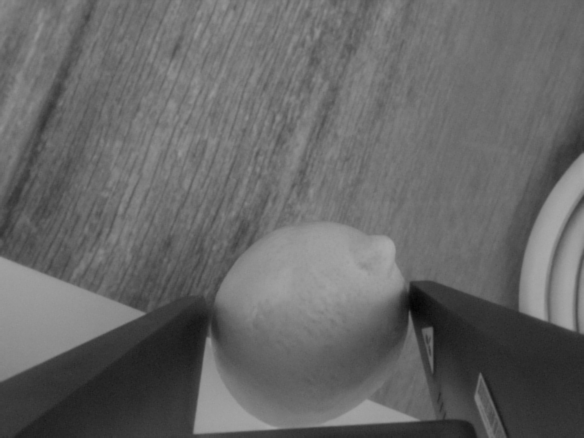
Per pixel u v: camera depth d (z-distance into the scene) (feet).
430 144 0.712
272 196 0.710
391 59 0.722
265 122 0.718
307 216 0.707
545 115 0.713
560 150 0.709
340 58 0.724
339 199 0.708
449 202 0.706
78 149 0.719
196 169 0.714
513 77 0.718
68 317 0.703
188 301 0.457
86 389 0.237
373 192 0.708
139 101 0.723
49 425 0.203
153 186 0.713
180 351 0.398
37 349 0.700
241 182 0.712
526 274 0.669
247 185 0.711
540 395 0.210
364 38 0.725
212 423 0.689
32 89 0.726
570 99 0.714
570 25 0.722
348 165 0.712
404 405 0.685
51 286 0.707
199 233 0.707
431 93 0.718
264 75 0.723
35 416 0.198
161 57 0.727
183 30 0.730
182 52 0.727
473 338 0.296
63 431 0.214
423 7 0.727
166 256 0.705
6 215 0.713
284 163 0.713
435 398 0.410
